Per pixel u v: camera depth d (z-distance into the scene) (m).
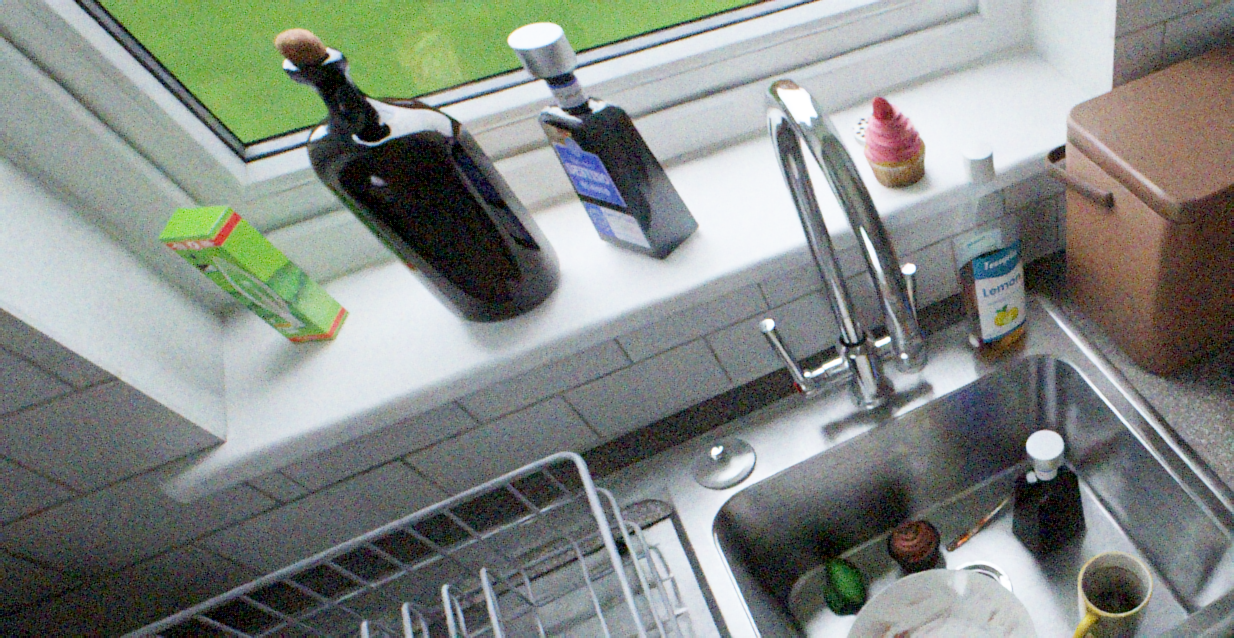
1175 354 0.776
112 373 0.505
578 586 0.651
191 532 0.608
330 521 0.666
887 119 0.690
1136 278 0.718
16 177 0.516
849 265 0.766
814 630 0.830
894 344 0.503
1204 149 0.653
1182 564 0.799
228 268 0.563
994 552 0.881
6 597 0.570
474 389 0.624
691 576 0.680
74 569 0.581
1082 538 0.890
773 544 0.800
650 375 0.734
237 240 0.559
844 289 0.658
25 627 0.593
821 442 0.754
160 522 0.590
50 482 0.531
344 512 0.667
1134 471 0.798
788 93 0.437
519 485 0.733
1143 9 0.732
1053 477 0.776
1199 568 0.768
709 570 0.676
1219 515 0.700
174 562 0.618
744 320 0.746
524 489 0.730
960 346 0.824
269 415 0.587
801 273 0.742
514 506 0.719
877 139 0.701
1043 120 0.798
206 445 0.567
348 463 0.636
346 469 0.639
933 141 0.779
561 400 0.702
